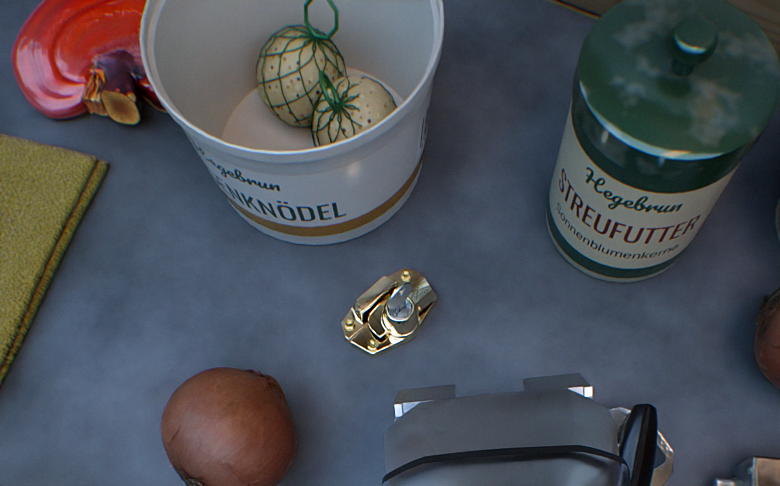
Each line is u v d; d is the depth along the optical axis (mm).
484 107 509
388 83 508
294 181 409
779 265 478
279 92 466
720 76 362
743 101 358
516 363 466
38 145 497
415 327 461
